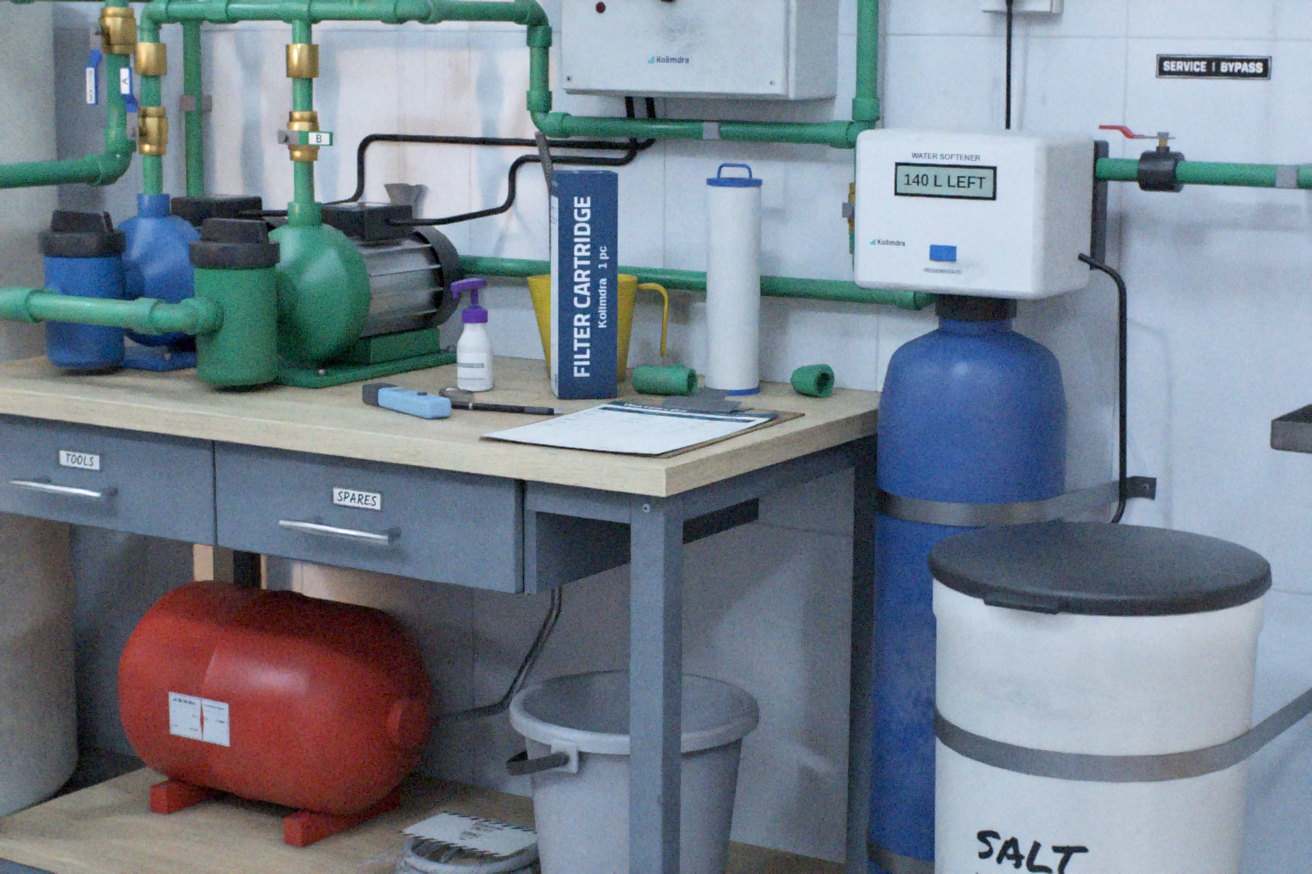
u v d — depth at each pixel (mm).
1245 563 2198
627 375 2984
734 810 3061
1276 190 2576
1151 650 2106
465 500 2531
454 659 3271
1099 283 2699
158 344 3049
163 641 3074
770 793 3029
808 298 2863
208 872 2915
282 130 2871
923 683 2589
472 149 3135
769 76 2748
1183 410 2667
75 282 2908
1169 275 2654
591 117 2974
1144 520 2710
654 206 2999
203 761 3048
